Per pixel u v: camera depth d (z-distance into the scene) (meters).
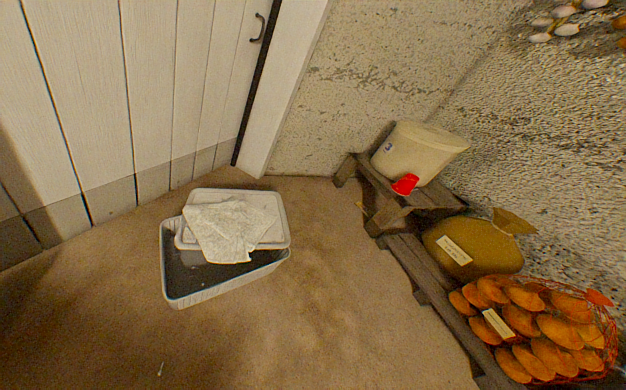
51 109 0.467
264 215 0.805
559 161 0.718
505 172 0.842
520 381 0.523
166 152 0.812
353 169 1.181
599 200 0.637
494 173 0.873
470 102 1.001
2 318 0.517
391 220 0.881
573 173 0.687
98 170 0.636
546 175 0.742
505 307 0.572
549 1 0.804
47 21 0.389
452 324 0.636
